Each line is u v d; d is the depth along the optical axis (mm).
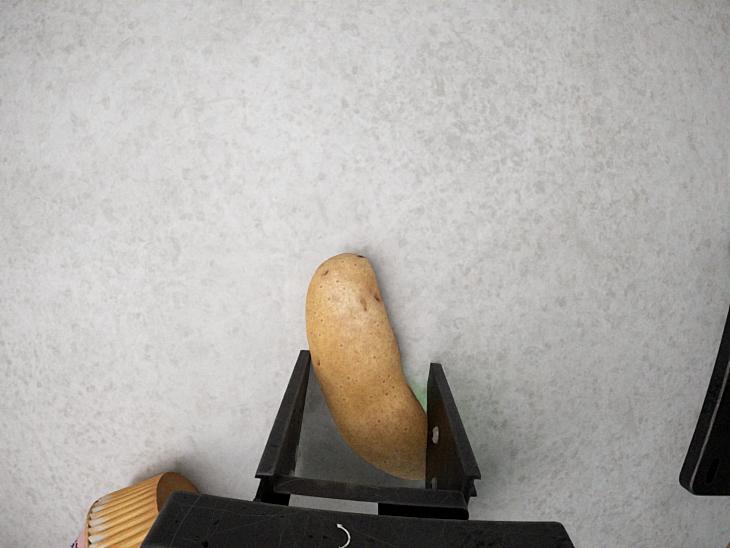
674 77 200
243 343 190
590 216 200
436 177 192
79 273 181
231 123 183
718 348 213
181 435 190
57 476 186
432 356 198
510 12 190
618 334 206
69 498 187
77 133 177
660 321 208
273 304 190
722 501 222
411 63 188
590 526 213
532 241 198
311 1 182
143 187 181
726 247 209
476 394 201
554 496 209
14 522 185
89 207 180
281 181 187
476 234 196
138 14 176
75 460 186
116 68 177
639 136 200
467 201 194
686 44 200
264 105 184
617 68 197
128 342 185
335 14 184
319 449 196
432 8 187
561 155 197
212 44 180
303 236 189
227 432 192
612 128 199
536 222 198
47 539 187
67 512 188
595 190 200
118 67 177
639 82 198
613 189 201
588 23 194
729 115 205
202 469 192
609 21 195
